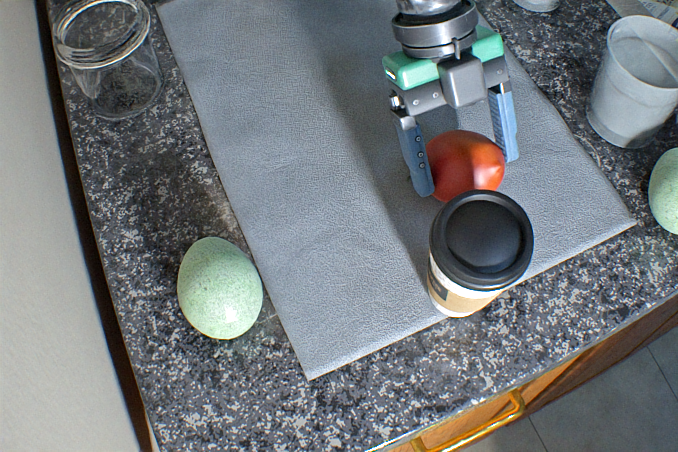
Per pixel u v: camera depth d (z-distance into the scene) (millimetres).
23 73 557
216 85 593
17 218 392
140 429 486
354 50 613
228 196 529
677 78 580
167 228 518
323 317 468
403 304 471
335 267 490
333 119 569
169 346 462
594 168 527
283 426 427
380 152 547
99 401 409
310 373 445
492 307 468
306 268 490
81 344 427
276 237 506
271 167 543
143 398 441
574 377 899
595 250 488
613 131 551
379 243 500
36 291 374
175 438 423
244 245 507
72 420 336
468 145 466
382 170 536
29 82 572
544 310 464
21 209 409
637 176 524
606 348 770
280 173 539
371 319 465
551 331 454
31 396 291
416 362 449
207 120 572
